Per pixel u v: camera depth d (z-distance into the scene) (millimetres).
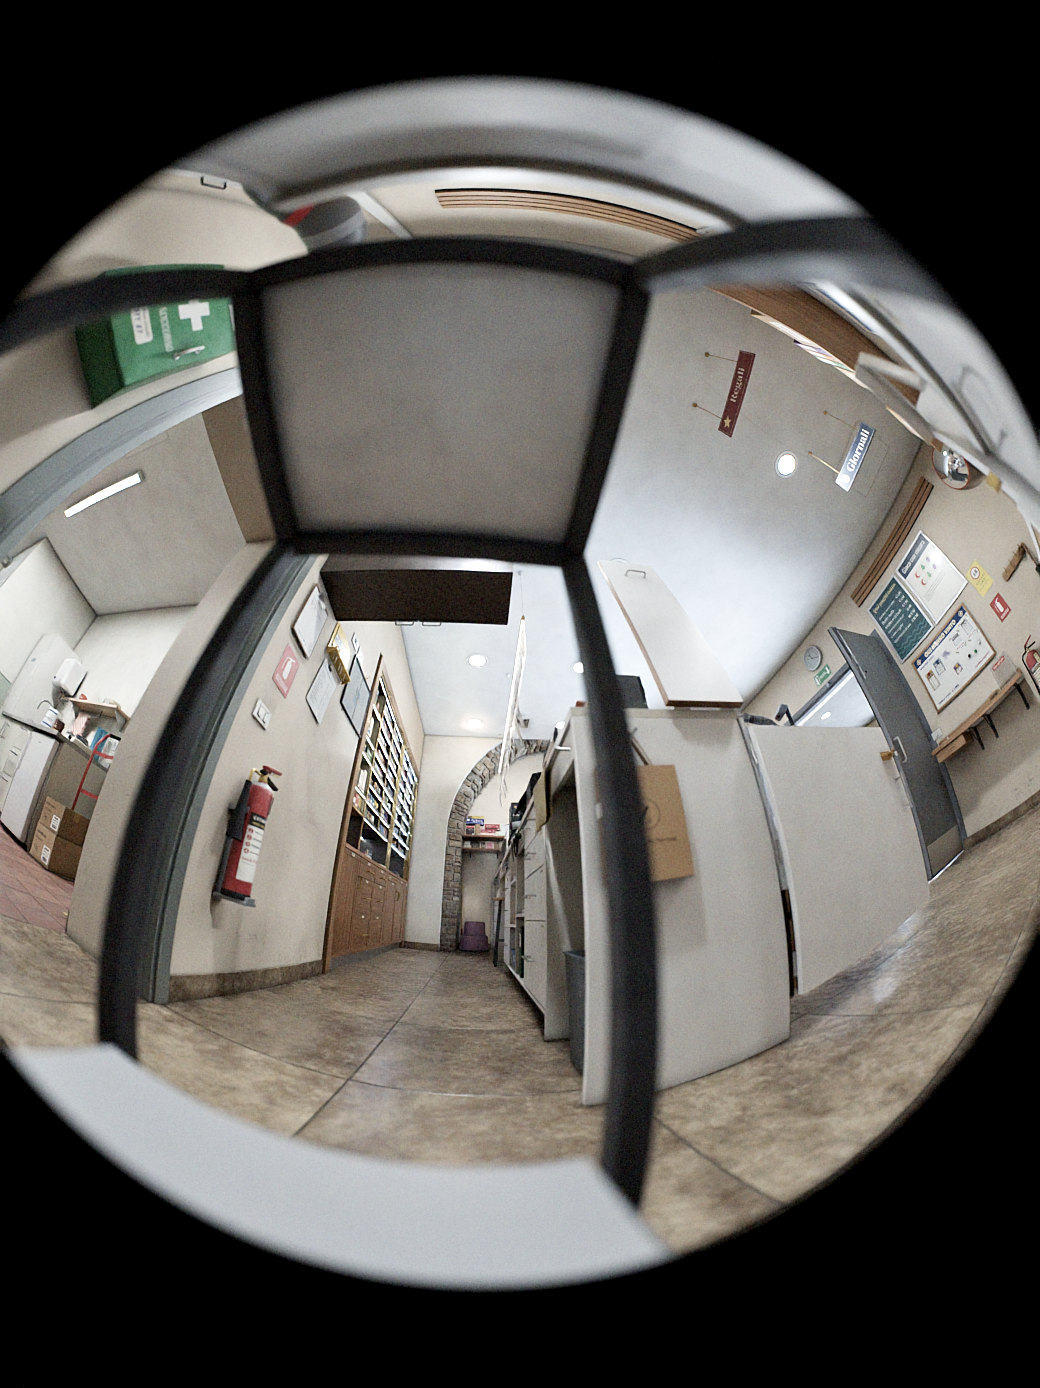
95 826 710
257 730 1228
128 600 2795
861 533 2137
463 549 420
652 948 174
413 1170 59
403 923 3733
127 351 255
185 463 1775
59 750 1321
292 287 173
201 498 2041
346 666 2177
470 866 4793
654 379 1657
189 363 438
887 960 449
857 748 891
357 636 2372
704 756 896
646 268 131
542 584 3168
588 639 330
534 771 5735
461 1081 526
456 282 193
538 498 387
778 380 1388
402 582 1763
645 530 2634
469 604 1876
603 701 288
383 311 213
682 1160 140
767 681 4149
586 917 663
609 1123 104
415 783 4937
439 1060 648
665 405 1791
